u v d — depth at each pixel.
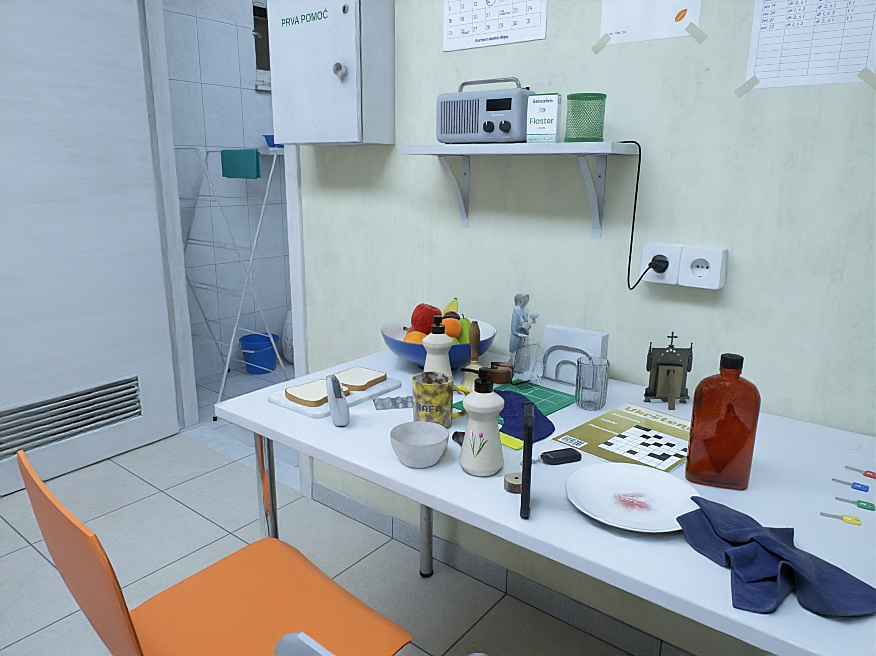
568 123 1.314
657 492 0.954
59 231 2.347
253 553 1.246
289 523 2.184
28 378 2.338
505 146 1.386
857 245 1.152
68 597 1.798
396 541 2.086
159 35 2.583
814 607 0.700
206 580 1.172
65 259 2.379
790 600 0.727
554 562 1.715
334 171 1.958
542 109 1.360
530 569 1.771
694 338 1.367
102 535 2.101
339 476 2.231
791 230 1.213
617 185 1.409
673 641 1.536
